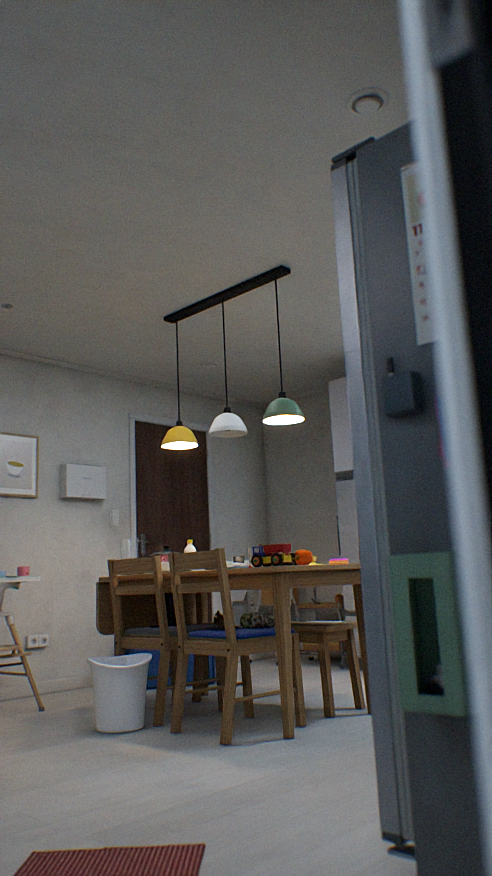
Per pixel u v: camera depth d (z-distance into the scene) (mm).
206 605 4492
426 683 1562
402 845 1579
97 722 3437
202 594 4482
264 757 2793
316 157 2893
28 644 4731
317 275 4022
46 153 2783
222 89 2468
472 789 1468
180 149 2797
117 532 5446
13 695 4630
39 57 2280
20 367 5089
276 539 6600
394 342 1726
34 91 2434
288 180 3050
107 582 4130
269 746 2974
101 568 5287
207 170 2948
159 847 1883
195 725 3486
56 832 2041
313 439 6430
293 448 6583
